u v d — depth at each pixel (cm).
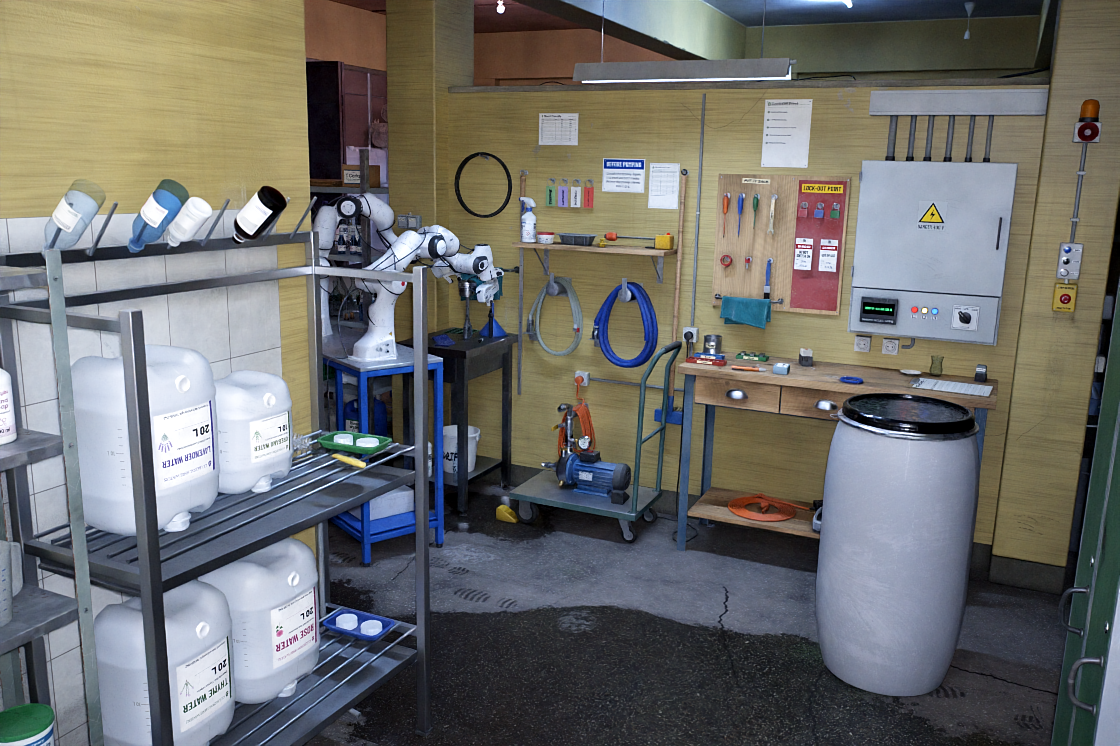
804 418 443.2
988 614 379.9
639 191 456.9
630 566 417.8
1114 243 750.9
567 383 492.7
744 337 448.3
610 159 460.1
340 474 274.9
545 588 393.9
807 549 441.4
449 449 484.5
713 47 903.7
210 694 214.7
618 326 474.7
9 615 180.7
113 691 205.2
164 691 191.2
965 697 318.8
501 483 512.8
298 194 272.8
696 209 446.9
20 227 196.6
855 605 314.1
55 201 203.2
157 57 223.1
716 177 440.1
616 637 354.1
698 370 413.6
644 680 324.7
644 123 449.9
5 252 194.2
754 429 454.5
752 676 328.9
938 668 316.3
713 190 441.8
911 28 936.5
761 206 432.4
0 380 172.4
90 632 187.6
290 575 236.5
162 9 223.0
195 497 204.5
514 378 505.7
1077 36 359.0
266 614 231.6
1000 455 409.8
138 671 201.7
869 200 397.8
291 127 267.1
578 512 481.9
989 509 415.8
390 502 428.2
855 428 311.2
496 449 518.7
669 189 450.4
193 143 235.8
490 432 518.3
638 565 419.0
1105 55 356.3
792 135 422.0
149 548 183.7
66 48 201.7
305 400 285.6
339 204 450.7
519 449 512.5
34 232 199.6
